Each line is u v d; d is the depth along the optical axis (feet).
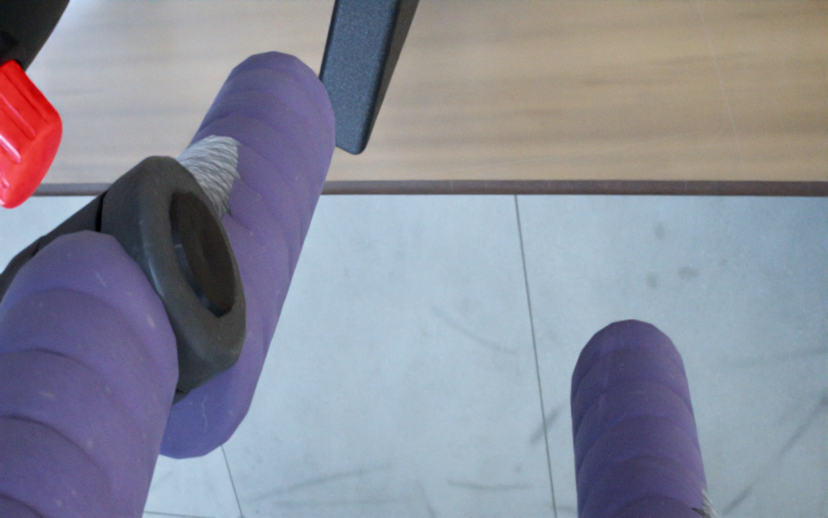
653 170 1.086
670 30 1.019
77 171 1.250
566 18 1.038
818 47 0.992
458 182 1.146
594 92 1.065
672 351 0.501
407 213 4.460
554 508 4.972
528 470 4.908
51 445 0.262
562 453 4.822
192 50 1.146
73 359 0.285
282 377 4.995
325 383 4.953
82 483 0.262
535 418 4.770
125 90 1.187
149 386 0.299
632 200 4.202
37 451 0.259
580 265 4.382
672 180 1.089
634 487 0.428
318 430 5.087
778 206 4.069
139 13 1.141
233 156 0.409
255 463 5.275
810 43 0.992
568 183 1.117
